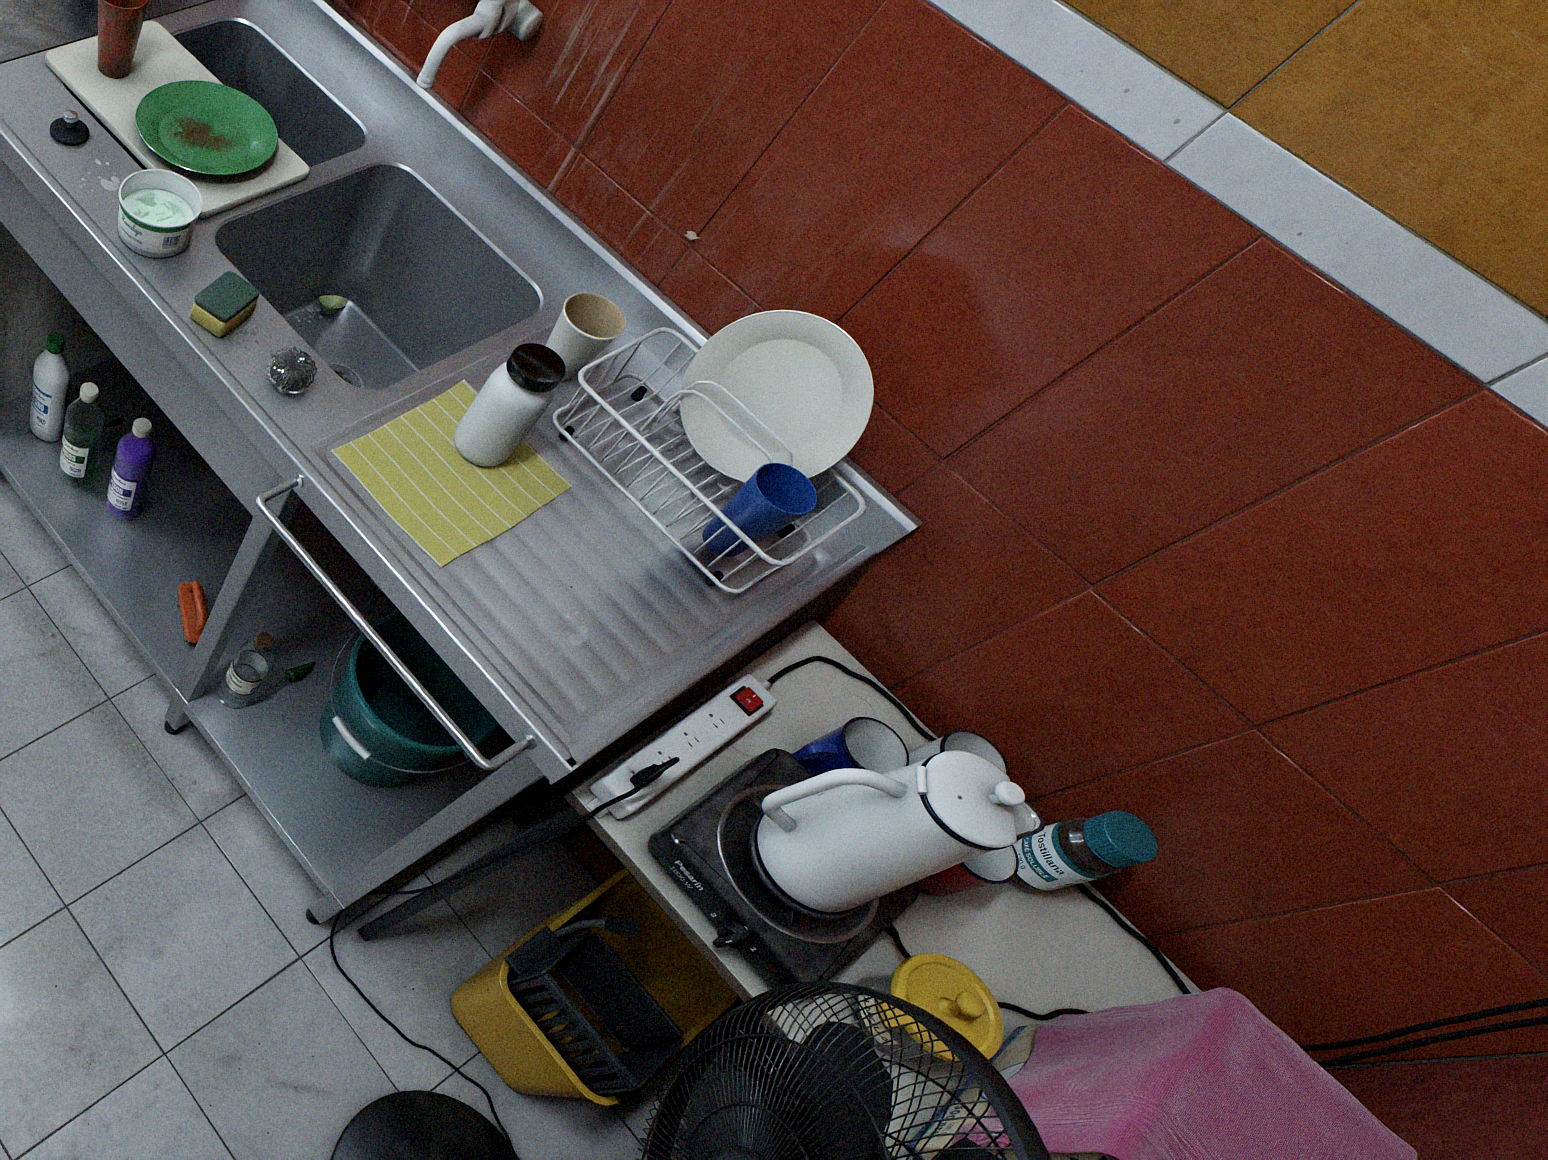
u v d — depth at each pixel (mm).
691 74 1159
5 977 1782
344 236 1557
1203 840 1102
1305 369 871
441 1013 1838
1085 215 940
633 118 1235
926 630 1239
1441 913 968
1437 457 833
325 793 1816
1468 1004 984
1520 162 733
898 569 1232
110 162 1390
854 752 1222
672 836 1108
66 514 2019
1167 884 1153
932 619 1227
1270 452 914
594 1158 1758
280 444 1199
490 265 1420
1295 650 964
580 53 1250
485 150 1404
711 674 1531
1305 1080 889
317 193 1432
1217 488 955
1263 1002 1129
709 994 1682
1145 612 1048
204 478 2097
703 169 1197
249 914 1880
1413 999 1017
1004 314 1026
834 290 1143
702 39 1132
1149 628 1051
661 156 1229
